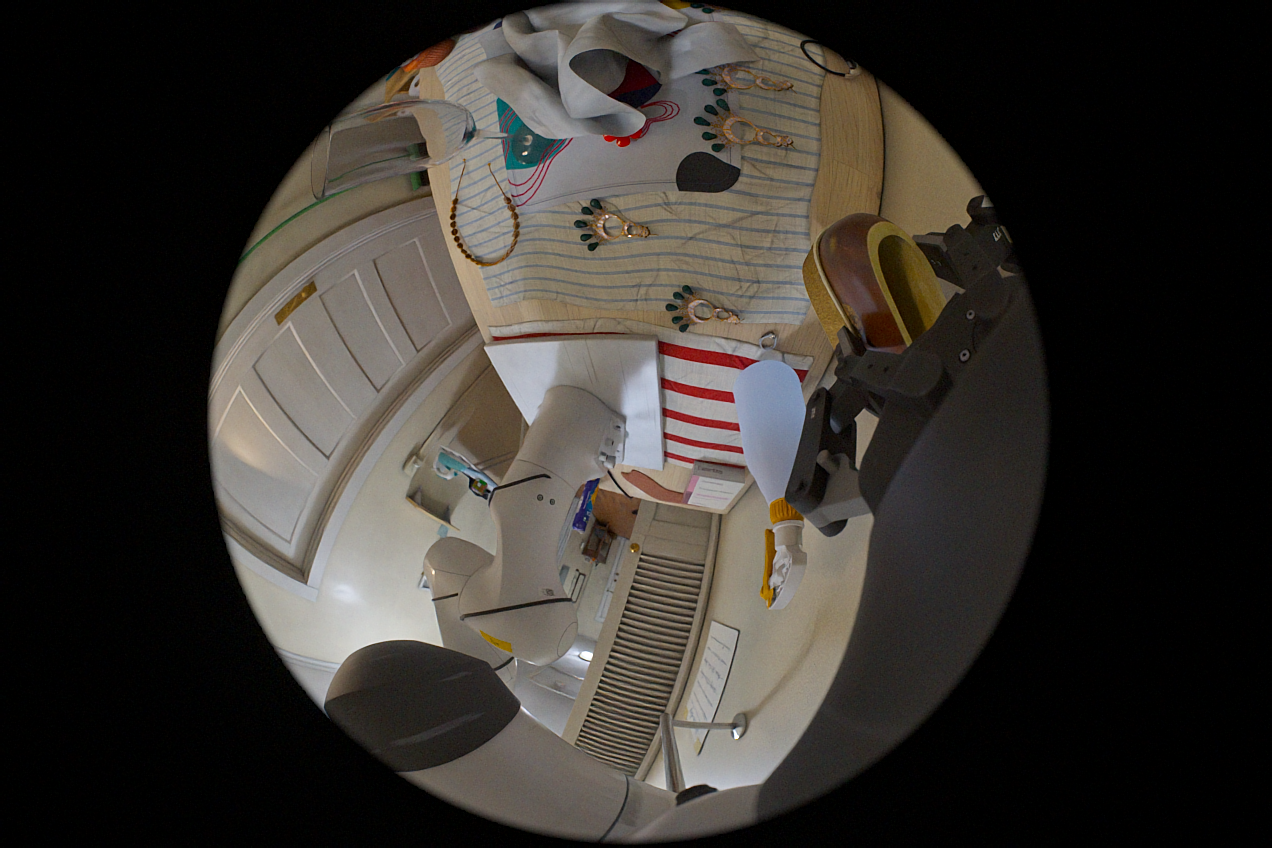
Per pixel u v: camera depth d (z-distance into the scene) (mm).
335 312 435
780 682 119
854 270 61
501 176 152
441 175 137
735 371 288
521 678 1333
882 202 69
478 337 1335
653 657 496
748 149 97
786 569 126
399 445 899
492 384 1585
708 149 108
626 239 201
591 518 4318
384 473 802
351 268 426
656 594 655
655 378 315
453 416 1275
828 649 94
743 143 92
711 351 277
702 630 477
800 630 147
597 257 224
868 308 65
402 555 855
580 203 177
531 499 271
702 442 418
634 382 331
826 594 139
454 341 1238
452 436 1285
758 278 192
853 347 69
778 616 202
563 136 95
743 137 89
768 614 227
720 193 141
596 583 4605
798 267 165
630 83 61
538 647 154
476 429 1495
